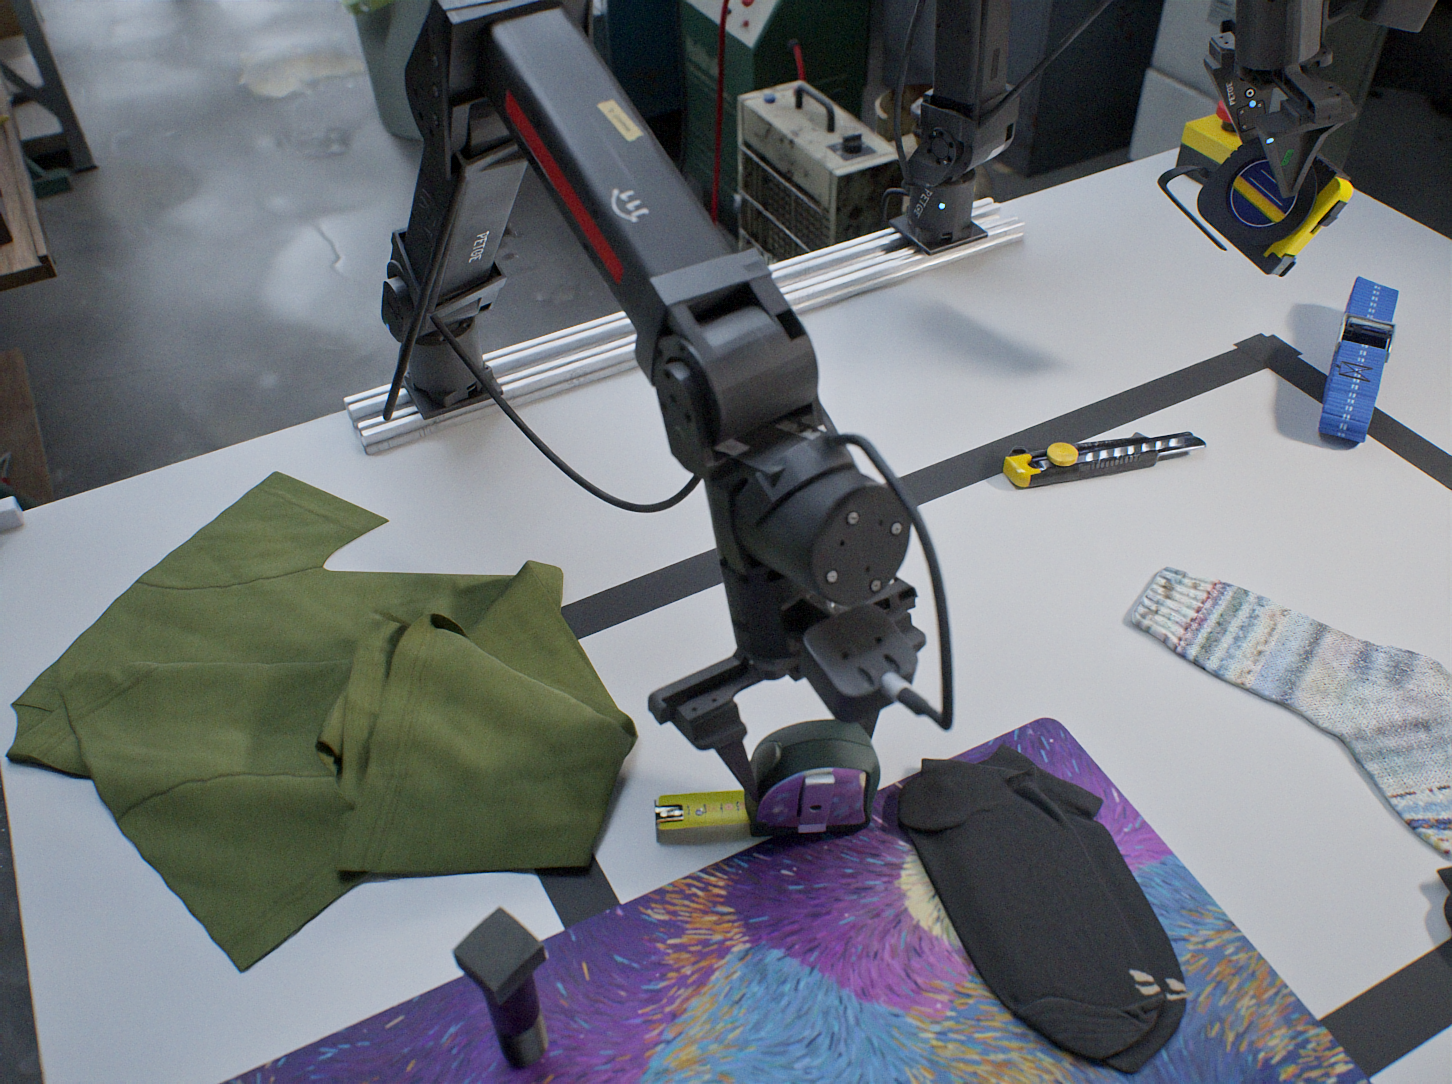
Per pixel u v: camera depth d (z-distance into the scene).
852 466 0.618
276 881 0.746
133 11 3.620
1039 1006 0.671
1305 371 1.095
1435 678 0.837
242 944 0.717
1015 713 0.829
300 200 2.792
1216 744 0.808
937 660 0.864
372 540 0.962
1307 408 1.058
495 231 0.876
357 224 2.710
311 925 0.727
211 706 0.836
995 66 1.101
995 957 0.696
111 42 3.459
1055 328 1.150
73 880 0.752
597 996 0.690
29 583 0.936
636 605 0.907
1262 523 0.957
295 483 1.009
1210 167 1.317
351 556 0.950
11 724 0.839
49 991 0.701
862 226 2.010
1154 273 1.214
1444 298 1.173
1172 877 0.737
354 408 1.050
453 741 0.791
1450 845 0.746
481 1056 0.667
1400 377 1.086
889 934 0.714
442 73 0.677
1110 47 2.679
